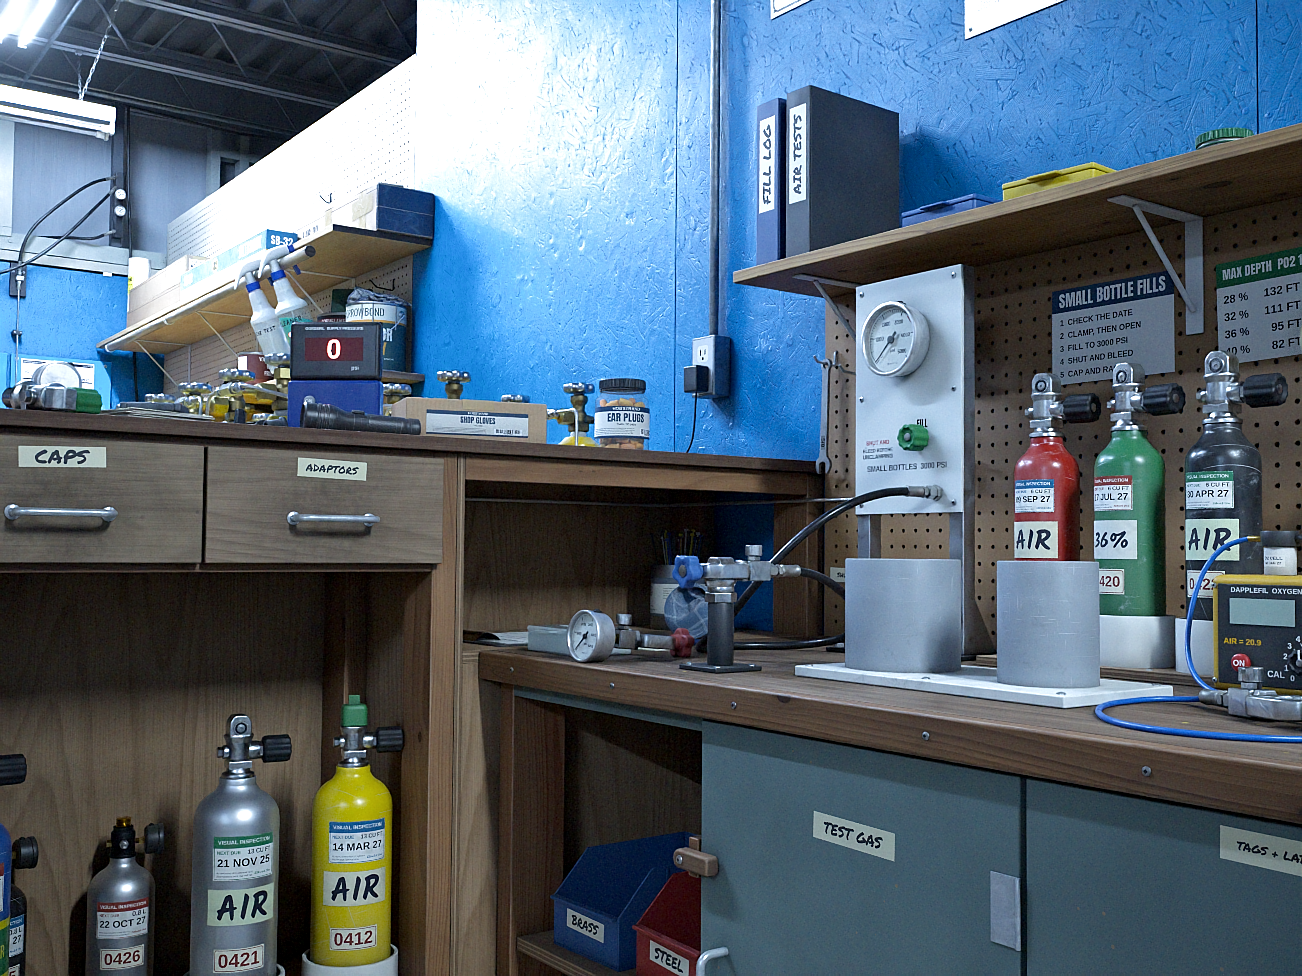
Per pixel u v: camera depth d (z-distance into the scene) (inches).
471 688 72.25
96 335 214.09
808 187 77.96
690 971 60.95
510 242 125.18
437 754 70.86
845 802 49.83
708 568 60.96
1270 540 52.83
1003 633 51.89
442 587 71.34
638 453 78.56
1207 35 66.91
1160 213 64.54
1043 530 64.22
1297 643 49.90
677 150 103.76
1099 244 70.49
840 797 50.06
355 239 136.02
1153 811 39.28
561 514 94.04
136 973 71.30
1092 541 70.24
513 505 91.70
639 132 108.14
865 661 57.00
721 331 98.47
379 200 134.92
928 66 82.37
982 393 76.66
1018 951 43.12
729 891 55.24
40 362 208.19
